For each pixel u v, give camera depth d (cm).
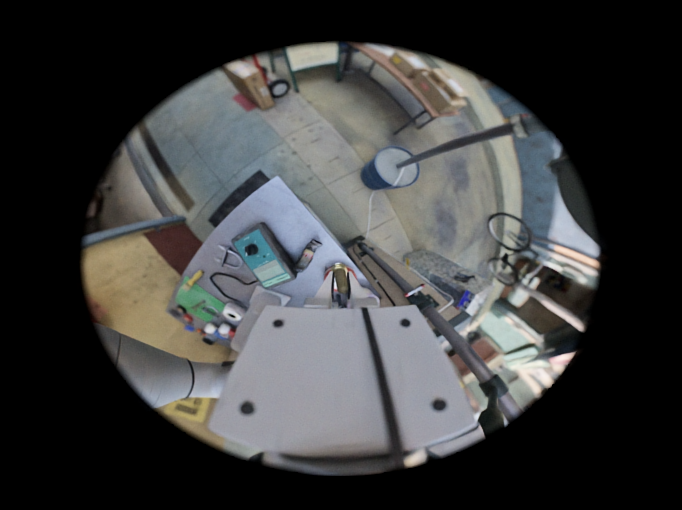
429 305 26.6
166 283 45.7
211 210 80.0
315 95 42.6
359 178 89.1
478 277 68.5
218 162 61.1
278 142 64.5
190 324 42.5
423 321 6.1
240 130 50.6
